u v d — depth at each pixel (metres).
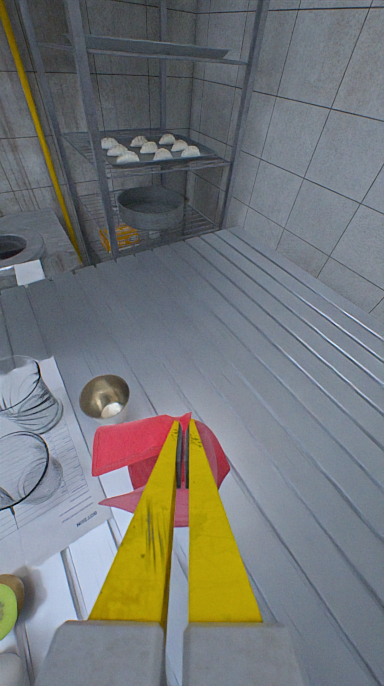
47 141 1.085
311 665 0.244
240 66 0.966
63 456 0.354
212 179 1.352
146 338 0.506
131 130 1.169
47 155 1.087
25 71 0.911
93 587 0.271
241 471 0.357
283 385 0.460
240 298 0.605
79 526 0.304
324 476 0.371
